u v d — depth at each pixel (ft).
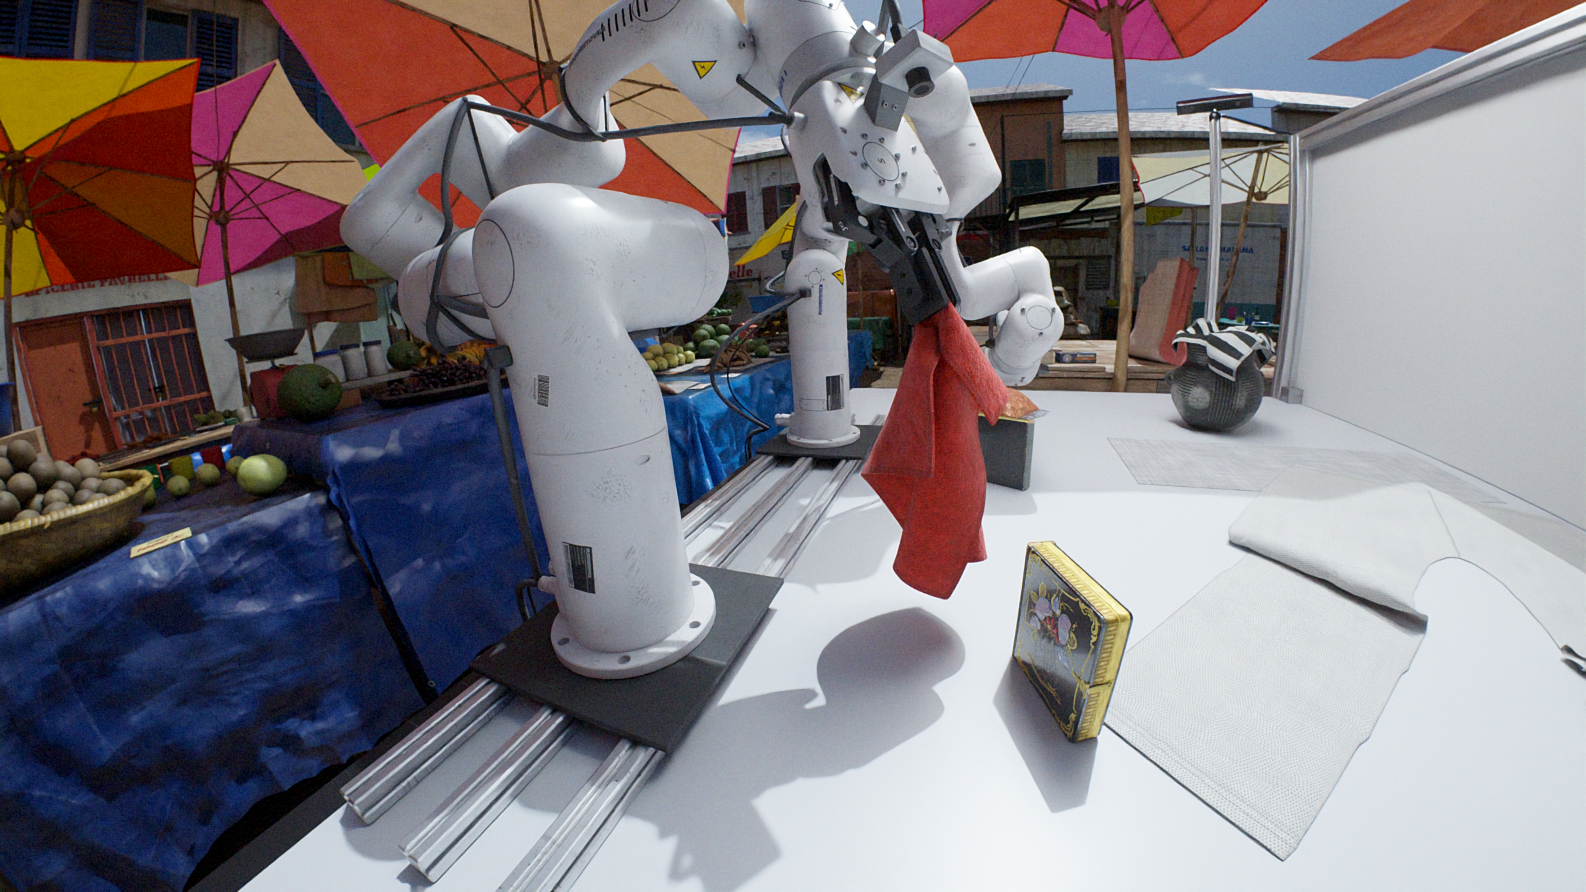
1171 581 1.225
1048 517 1.697
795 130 0.949
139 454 4.475
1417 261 1.808
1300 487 1.656
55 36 4.353
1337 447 2.067
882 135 0.931
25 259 4.000
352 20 4.135
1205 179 12.746
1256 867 0.479
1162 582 1.227
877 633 1.163
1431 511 1.281
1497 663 0.616
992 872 0.579
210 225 7.682
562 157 1.244
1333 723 0.660
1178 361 6.127
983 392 0.943
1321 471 1.778
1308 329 2.885
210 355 10.097
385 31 4.538
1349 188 2.286
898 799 0.722
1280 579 1.127
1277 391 3.156
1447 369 1.655
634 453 0.903
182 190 5.739
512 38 5.669
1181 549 1.377
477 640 3.976
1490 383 1.386
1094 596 0.765
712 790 0.756
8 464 1.272
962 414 0.938
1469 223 1.420
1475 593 0.839
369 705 2.958
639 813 0.707
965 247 26.900
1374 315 2.197
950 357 0.911
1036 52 6.824
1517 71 0.935
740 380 7.295
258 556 2.409
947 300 0.913
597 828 0.639
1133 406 3.220
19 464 1.342
